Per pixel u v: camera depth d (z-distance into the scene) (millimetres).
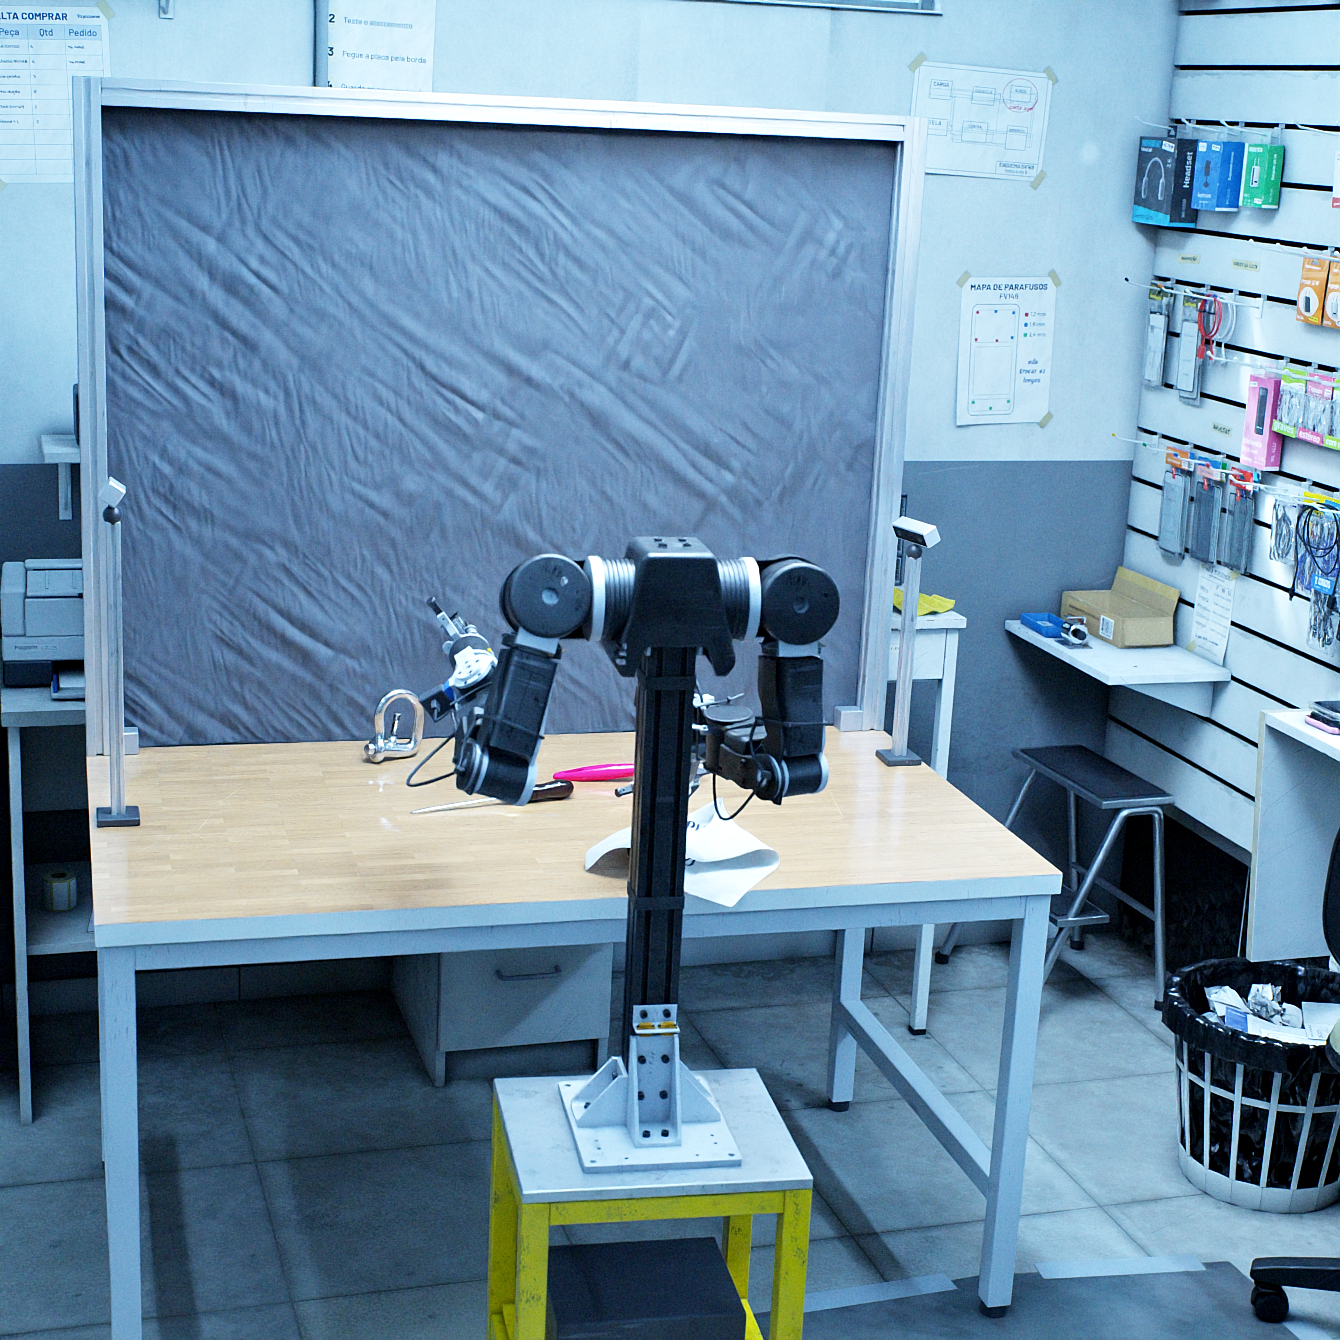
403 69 3941
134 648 3441
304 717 3542
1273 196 4032
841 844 3185
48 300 3861
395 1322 3203
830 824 3272
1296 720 3491
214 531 3434
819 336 3618
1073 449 4548
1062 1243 3523
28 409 3899
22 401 3892
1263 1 4077
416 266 3408
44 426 3915
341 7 3881
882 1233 3527
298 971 4321
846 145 3544
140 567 3412
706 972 4550
